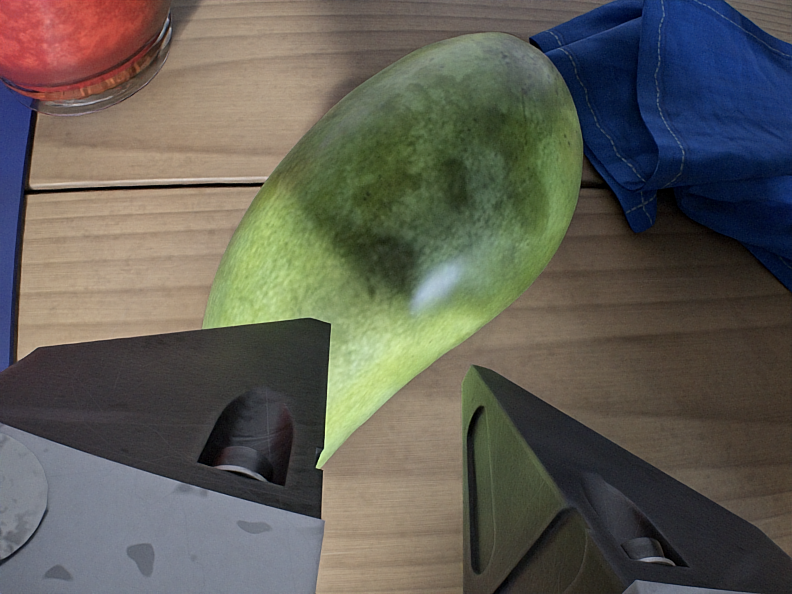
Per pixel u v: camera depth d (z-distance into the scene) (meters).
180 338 0.074
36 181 0.192
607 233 0.204
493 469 0.085
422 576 0.157
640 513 0.065
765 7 0.270
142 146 0.201
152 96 0.209
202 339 0.076
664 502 0.070
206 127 0.206
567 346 0.187
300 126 0.209
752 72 0.224
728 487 0.173
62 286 0.179
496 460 0.085
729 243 0.208
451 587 0.156
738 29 0.227
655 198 0.206
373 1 0.237
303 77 0.218
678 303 0.197
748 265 0.206
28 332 0.172
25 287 0.177
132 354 0.064
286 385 0.071
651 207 0.205
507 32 0.238
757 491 0.174
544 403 0.099
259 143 0.205
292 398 0.067
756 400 0.186
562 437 0.084
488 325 0.187
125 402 0.052
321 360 0.084
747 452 0.178
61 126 0.201
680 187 0.202
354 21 0.232
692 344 0.191
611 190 0.213
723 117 0.211
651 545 0.056
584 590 0.053
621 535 0.064
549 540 0.064
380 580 0.156
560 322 0.190
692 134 0.197
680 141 0.191
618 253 0.202
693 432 0.179
